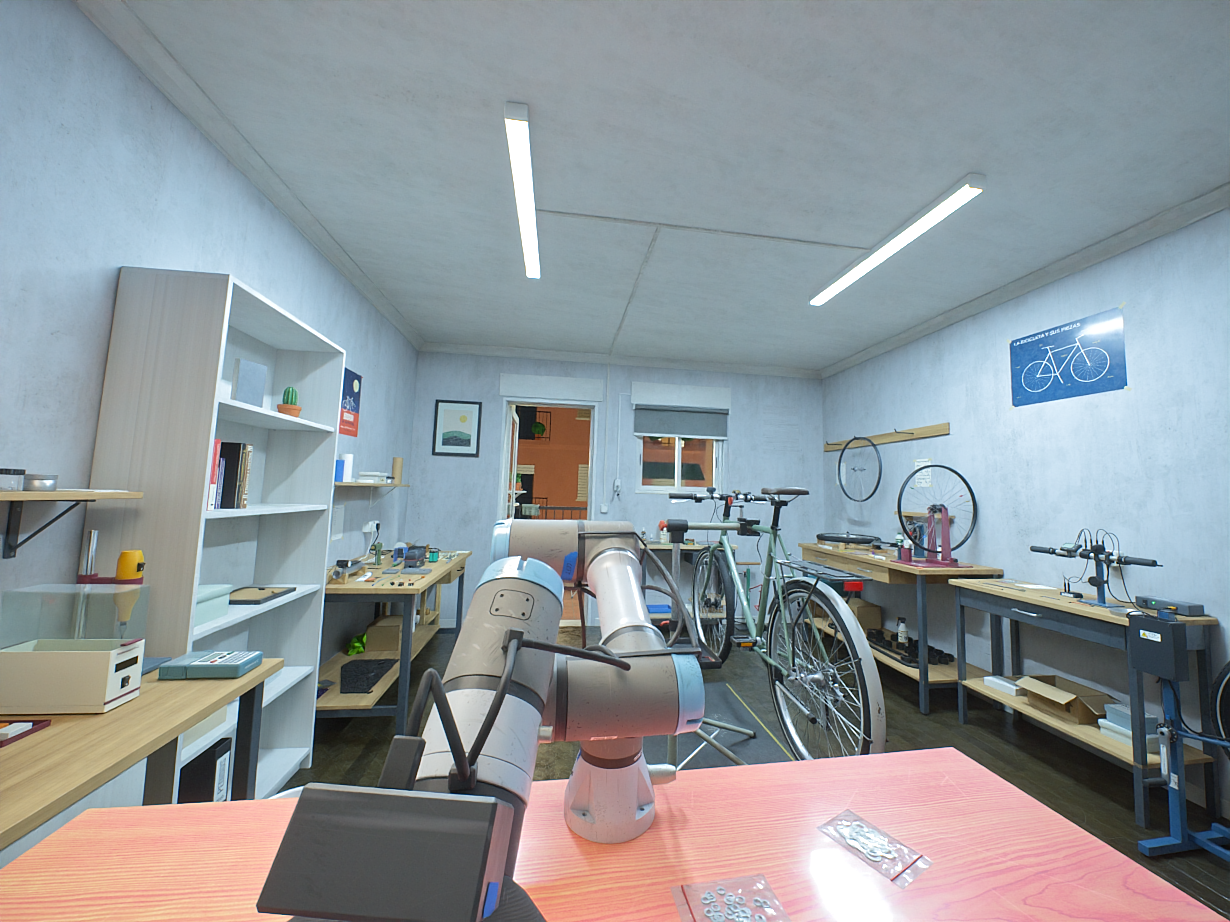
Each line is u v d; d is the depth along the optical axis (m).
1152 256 2.120
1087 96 1.465
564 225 2.309
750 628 2.053
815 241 2.384
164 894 0.476
